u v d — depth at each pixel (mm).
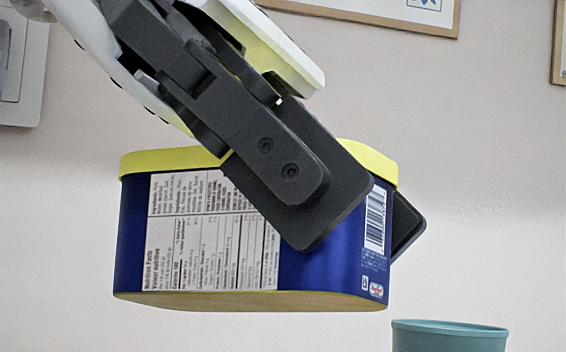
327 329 738
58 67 676
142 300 390
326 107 742
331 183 338
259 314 721
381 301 365
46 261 670
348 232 350
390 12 756
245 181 349
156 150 380
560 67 808
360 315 747
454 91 778
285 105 350
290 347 728
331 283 344
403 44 764
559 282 808
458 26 776
